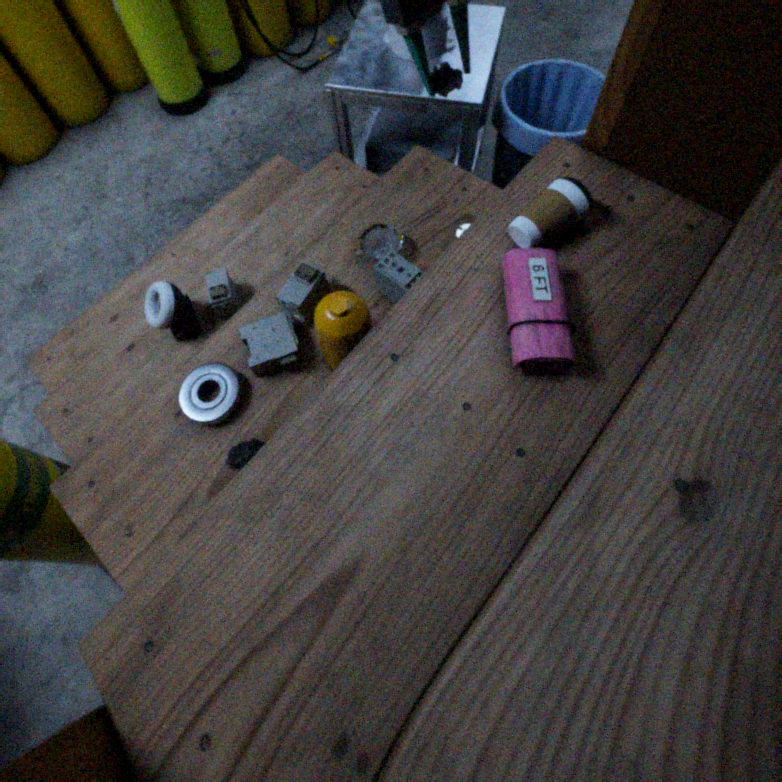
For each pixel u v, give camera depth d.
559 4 2.226
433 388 0.637
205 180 1.893
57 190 1.944
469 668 0.351
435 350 0.662
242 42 2.210
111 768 0.483
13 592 1.246
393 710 0.481
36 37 1.787
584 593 0.366
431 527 0.558
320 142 1.935
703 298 0.473
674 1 0.584
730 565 0.367
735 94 0.607
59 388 1.082
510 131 1.303
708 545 0.374
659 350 0.469
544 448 0.588
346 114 1.403
